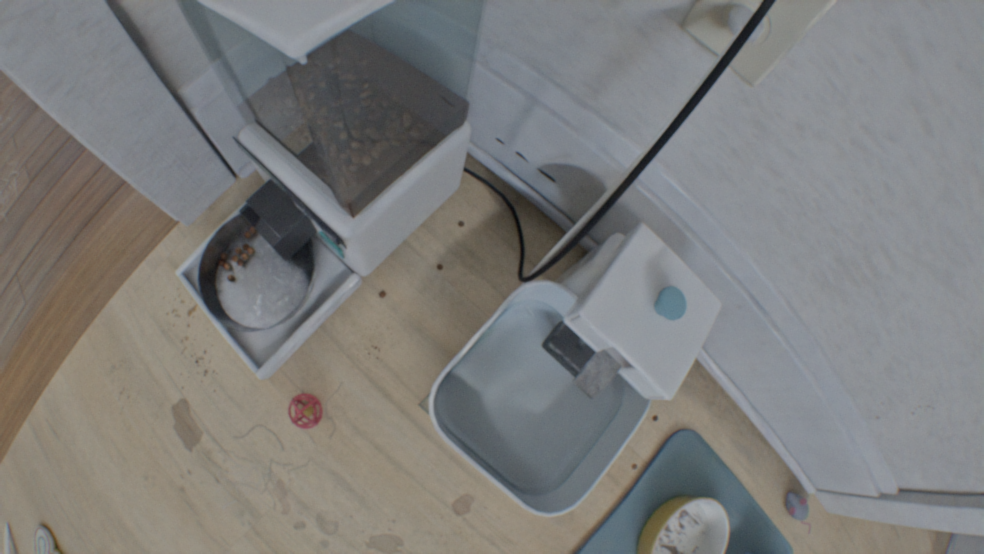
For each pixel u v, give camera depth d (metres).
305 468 0.382
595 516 0.373
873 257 0.167
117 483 0.358
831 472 0.310
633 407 0.349
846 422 0.259
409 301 0.435
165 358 0.406
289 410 0.369
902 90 0.088
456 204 0.469
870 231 0.160
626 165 0.327
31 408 0.371
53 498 0.339
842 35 0.104
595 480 0.309
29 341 0.395
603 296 0.258
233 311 0.405
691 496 0.350
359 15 0.140
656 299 0.258
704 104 0.225
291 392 0.404
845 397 0.248
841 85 0.125
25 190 0.470
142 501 0.356
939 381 0.134
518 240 0.459
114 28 0.199
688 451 0.389
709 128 0.237
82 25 0.174
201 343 0.414
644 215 0.348
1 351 0.390
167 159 0.349
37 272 0.429
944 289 0.112
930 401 0.148
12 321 0.405
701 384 0.416
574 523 0.371
